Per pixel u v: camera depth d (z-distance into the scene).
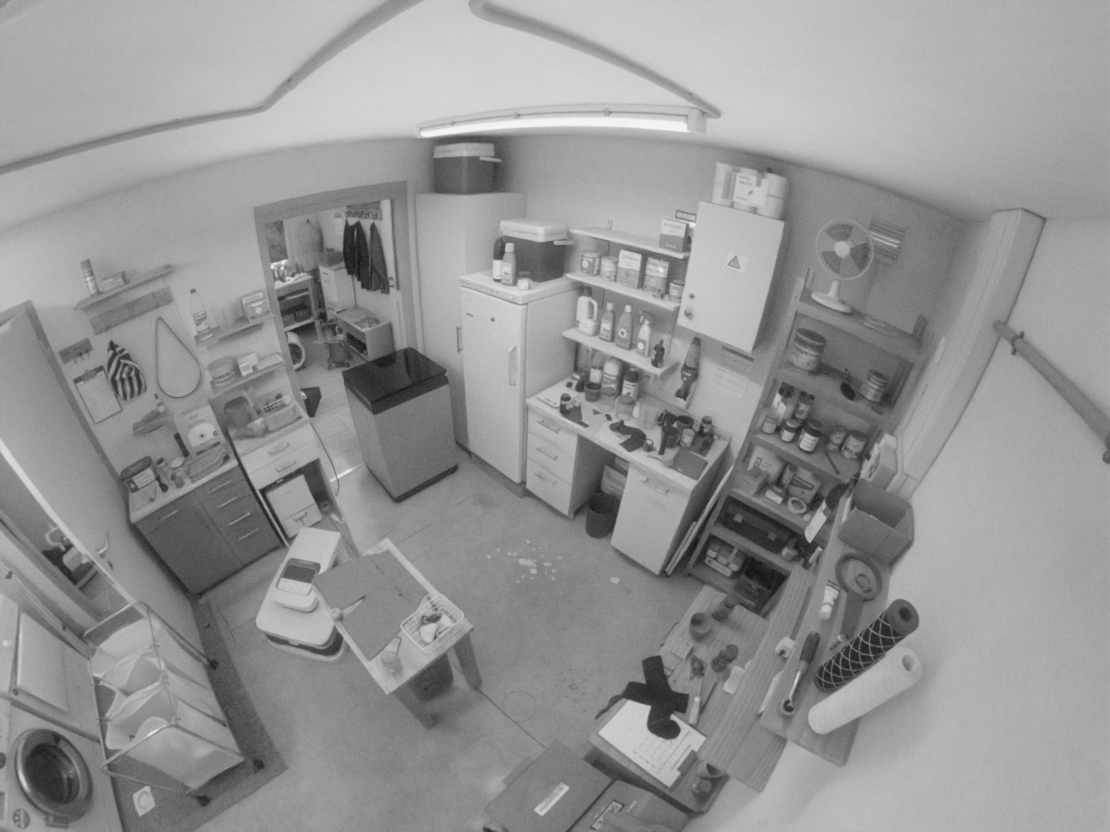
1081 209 0.256
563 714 1.782
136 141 0.466
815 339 1.539
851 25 0.188
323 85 0.538
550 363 2.606
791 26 0.234
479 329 2.483
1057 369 0.332
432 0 0.263
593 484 2.902
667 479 2.041
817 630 0.665
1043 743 0.137
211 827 0.912
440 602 1.534
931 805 0.211
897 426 1.323
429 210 2.410
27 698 0.667
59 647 1.041
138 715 0.877
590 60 0.501
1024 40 0.091
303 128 1.020
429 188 2.531
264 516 2.203
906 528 0.764
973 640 0.329
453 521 2.822
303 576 1.907
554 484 2.746
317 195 1.951
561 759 0.963
